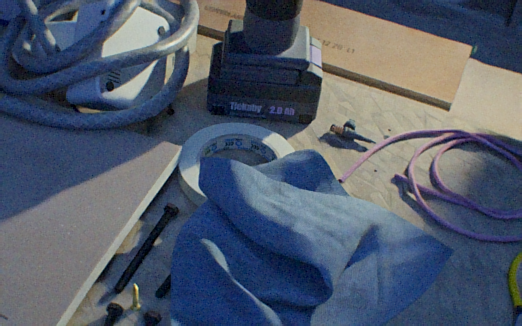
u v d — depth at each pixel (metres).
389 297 0.694
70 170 0.723
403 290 0.701
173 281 0.676
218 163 0.728
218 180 0.722
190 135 0.825
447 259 0.732
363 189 0.791
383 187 0.796
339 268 0.668
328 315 0.673
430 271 0.720
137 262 0.689
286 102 0.833
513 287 0.707
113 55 0.751
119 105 0.782
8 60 0.889
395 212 0.772
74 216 0.683
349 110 0.879
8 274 0.631
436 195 0.790
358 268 0.715
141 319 0.655
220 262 0.665
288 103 0.834
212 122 0.842
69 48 0.750
